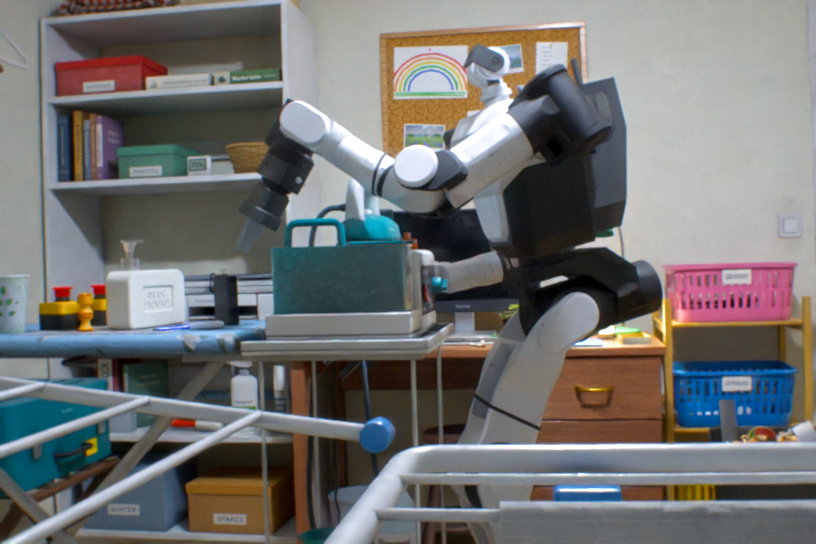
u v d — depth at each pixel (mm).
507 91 1818
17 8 3085
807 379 2892
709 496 3233
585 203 1777
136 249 3605
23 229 3109
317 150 1664
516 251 1817
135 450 1850
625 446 518
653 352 2726
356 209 1716
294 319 1576
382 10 3447
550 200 1752
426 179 1569
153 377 3387
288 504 3310
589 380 2766
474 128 1773
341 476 3429
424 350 1537
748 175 3268
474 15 3398
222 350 1583
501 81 1829
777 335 3263
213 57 3545
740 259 3277
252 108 3489
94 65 3214
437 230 3262
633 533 383
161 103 3308
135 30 3356
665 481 450
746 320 2956
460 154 1594
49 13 3293
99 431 2587
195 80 3157
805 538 373
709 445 511
